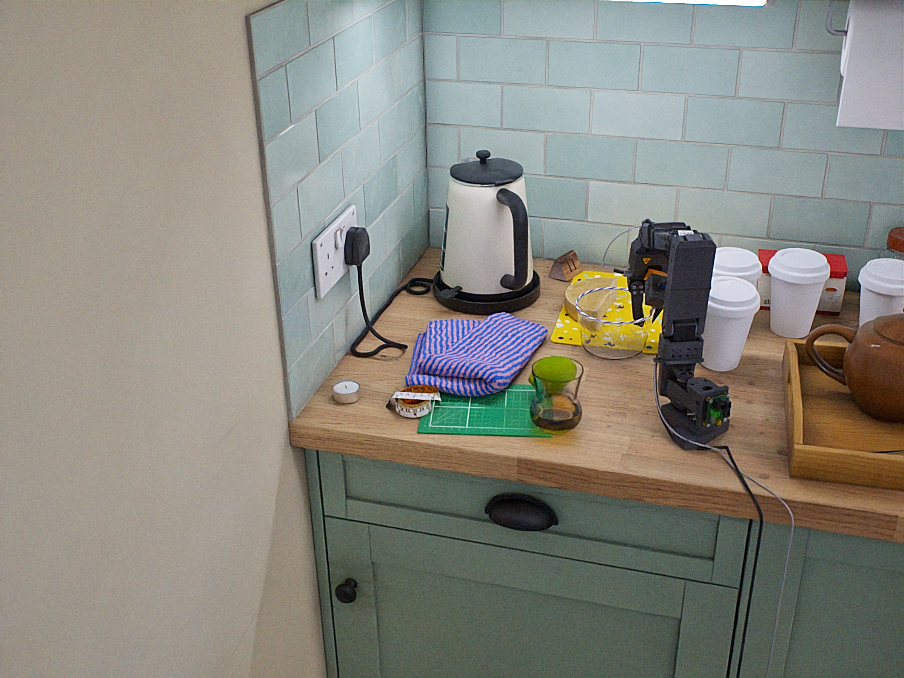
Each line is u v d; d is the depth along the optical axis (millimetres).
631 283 1533
